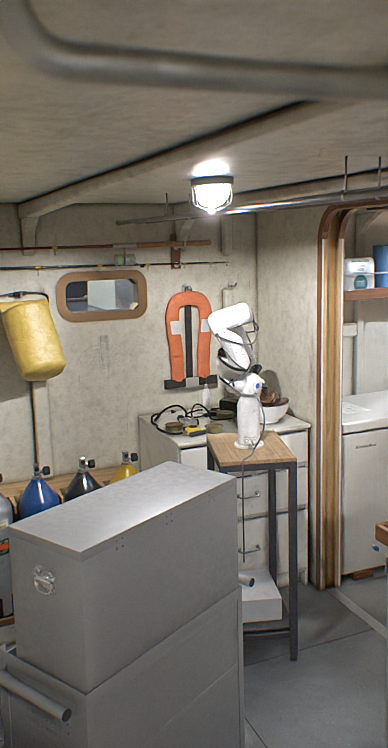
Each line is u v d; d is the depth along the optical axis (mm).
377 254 3884
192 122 1157
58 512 1775
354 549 3629
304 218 3340
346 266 3787
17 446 3462
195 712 1955
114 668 1673
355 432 3542
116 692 1683
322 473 3436
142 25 639
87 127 1184
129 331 3598
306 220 3326
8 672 1789
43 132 1228
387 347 4279
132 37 675
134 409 3679
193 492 1888
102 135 1274
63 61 450
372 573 3688
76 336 3491
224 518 1978
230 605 2040
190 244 3514
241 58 504
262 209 2104
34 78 832
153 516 1732
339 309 3320
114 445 3667
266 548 3455
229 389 2977
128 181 1805
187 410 3755
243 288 3821
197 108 1037
